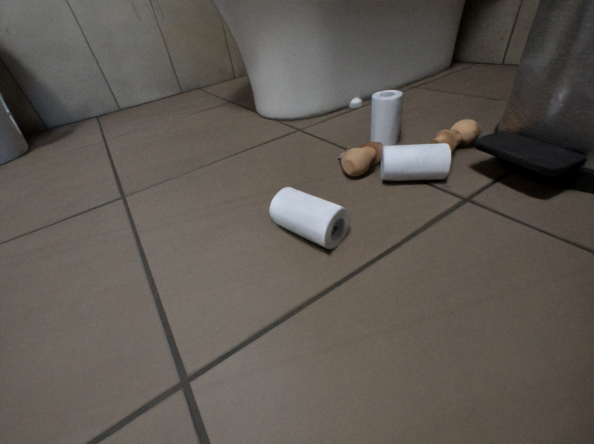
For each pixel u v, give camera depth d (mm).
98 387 213
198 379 207
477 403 173
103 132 740
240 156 502
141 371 219
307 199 290
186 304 262
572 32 267
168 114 788
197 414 191
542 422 162
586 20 255
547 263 245
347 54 559
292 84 559
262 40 513
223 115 709
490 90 594
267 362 210
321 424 175
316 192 380
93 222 397
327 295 249
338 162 437
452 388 181
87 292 292
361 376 194
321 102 589
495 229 284
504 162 367
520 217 292
